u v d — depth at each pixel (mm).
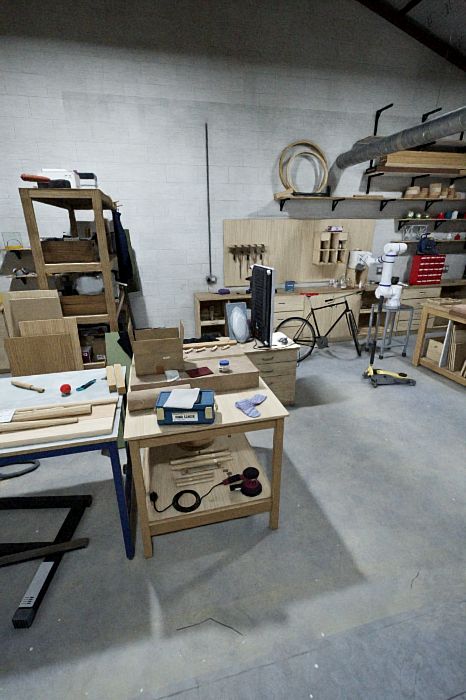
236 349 2455
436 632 1570
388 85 4798
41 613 1668
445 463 2689
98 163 4275
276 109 4556
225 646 1527
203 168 4587
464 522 2152
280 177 4775
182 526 1935
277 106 4546
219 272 5135
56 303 2829
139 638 1561
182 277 5025
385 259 4490
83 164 4240
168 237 4784
